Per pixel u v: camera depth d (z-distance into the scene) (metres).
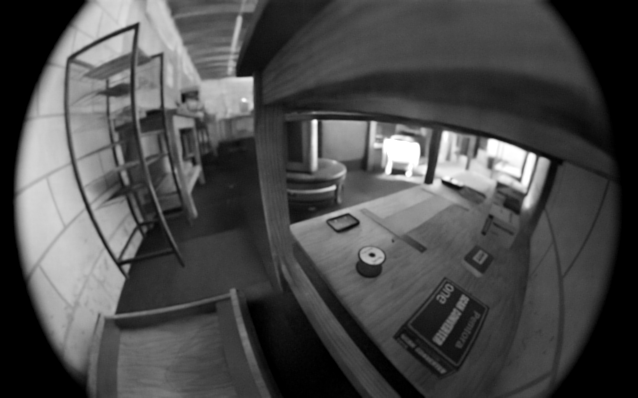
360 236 0.538
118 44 0.356
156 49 0.959
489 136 0.401
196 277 0.684
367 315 0.302
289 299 0.640
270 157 0.439
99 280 0.337
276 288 0.686
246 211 1.266
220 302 0.423
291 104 0.396
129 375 0.136
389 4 0.064
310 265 0.816
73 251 0.222
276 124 0.412
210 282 0.673
